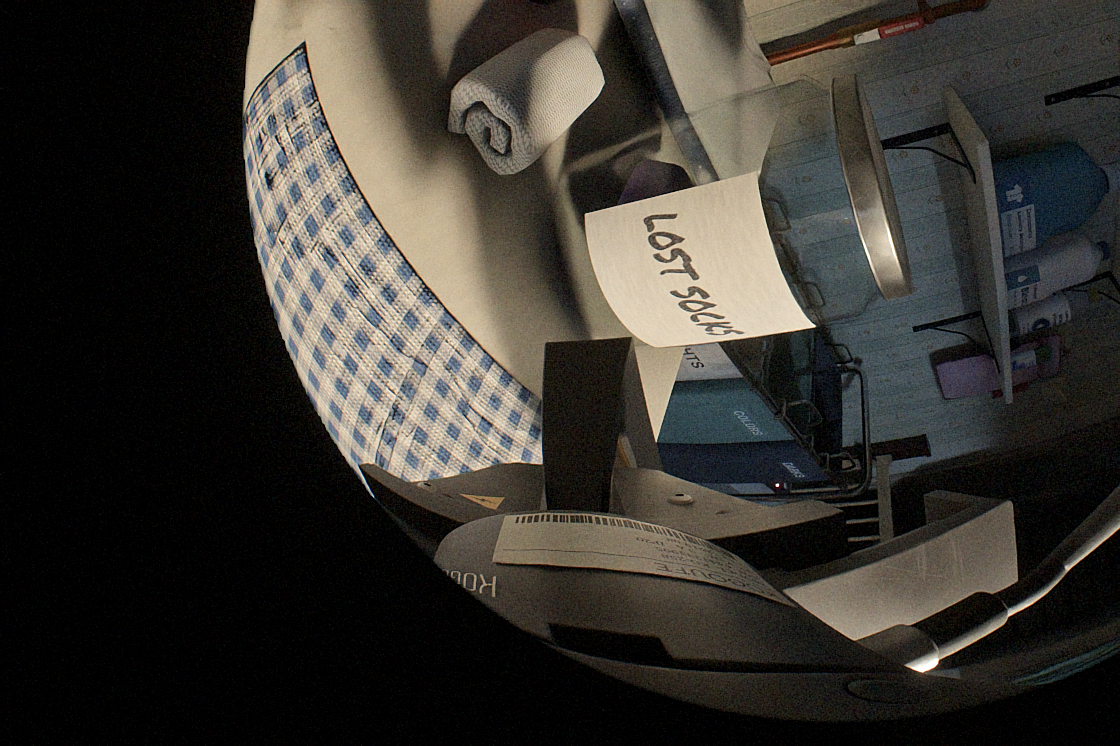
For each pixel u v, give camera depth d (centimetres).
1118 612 69.5
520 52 19.7
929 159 88.9
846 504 122.0
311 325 6.2
